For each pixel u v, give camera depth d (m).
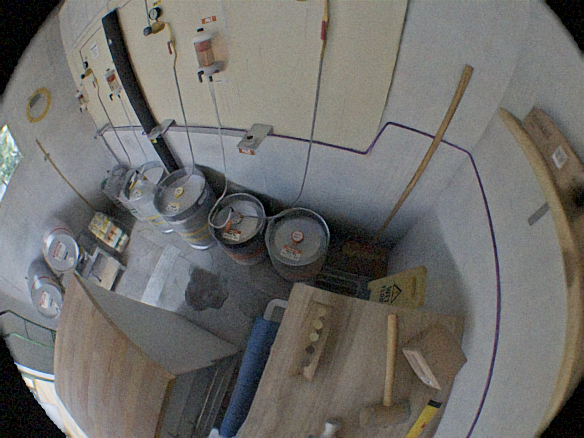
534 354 0.126
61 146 0.797
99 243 1.452
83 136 1.036
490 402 0.160
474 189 0.565
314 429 0.302
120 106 0.881
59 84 0.475
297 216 1.267
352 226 1.349
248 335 1.168
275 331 0.665
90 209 1.345
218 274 1.386
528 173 0.287
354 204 1.149
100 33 0.349
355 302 0.487
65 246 0.797
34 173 0.528
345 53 0.488
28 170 0.441
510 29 0.153
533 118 0.151
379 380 0.371
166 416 0.285
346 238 1.512
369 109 0.634
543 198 0.228
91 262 1.040
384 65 0.481
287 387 0.370
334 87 0.605
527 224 0.282
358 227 1.336
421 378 0.345
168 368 0.369
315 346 0.404
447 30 0.304
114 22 0.307
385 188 0.964
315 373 0.391
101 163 1.375
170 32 0.456
